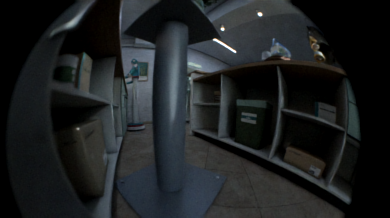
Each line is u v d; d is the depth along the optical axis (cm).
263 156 68.0
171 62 30.4
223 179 58.9
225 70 82.5
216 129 164.0
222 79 93.7
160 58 30.1
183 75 34.5
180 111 38.4
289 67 32.0
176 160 44.0
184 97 38.3
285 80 53.1
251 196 43.7
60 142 16.8
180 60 31.2
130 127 186.4
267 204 35.5
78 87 25.7
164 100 35.2
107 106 57.1
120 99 101.8
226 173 67.2
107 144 64.6
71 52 17.6
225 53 269.8
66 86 10.0
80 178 23.1
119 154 90.4
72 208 7.0
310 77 23.0
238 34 143.2
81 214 8.5
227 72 84.6
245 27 105.1
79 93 16.8
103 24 13.1
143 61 225.1
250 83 101.1
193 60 290.0
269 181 52.6
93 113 53.1
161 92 34.4
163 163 43.7
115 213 32.4
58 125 38.0
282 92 48.3
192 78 134.6
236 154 98.2
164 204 41.0
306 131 53.0
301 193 31.4
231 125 120.6
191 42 41.3
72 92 13.1
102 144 46.7
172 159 43.1
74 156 20.9
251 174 63.5
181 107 38.2
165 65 30.7
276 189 43.7
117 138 105.9
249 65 58.6
